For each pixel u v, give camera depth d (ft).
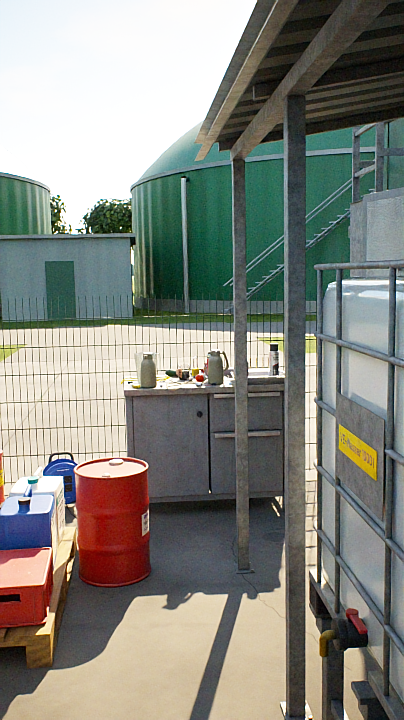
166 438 14.519
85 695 8.559
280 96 7.348
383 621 5.283
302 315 7.416
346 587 6.405
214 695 8.506
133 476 11.399
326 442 6.938
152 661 9.280
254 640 9.756
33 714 8.209
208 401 14.692
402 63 7.884
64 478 15.227
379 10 4.831
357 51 7.543
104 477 11.245
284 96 7.172
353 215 15.990
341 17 5.158
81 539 11.663
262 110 8.381
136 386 14.356
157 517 14.762
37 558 10.173
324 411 6.976
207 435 14.590
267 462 14.785
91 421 24.591
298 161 7.201
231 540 13.412
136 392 14.220
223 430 14.607
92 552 11.479
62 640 9.861
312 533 13.685
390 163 15.710
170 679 8.860
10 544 10.718
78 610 10.735
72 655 9.467
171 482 14.652
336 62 7.579
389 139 15.724
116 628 10.165
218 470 14.711
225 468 14.719
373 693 5.957
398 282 5.226
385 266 4.974
